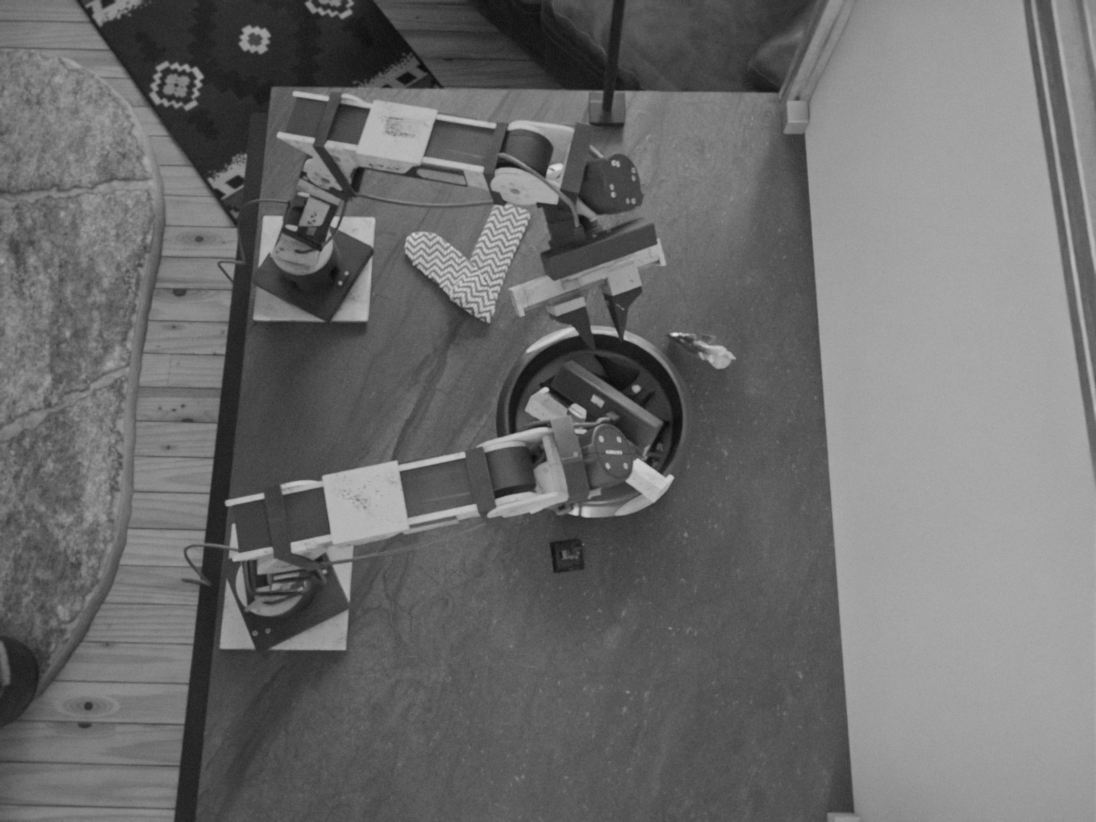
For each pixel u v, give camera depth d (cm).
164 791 198.9
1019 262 81.5
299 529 86.5
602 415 94.3
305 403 137.9
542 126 94.7
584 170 96.2
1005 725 83.1
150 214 230.3
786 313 142.2
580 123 94.0
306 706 126.4
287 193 147.2
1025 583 79.9
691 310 142.2
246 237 145.4
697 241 145.4
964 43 92.8
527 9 213.7
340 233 142.6
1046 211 77.2
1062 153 68.8
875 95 118.1
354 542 86.8
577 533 132.9
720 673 127.8
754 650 128.7
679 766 124.6
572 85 232.5
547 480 93.1
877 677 115.1
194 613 208.9
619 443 90.9
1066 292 67.2
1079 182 65.7
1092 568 70.1
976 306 89.6
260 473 135.0
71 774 199.7
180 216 235.4
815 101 144.8
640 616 129.8
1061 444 74.6
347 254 141.7
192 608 209.2
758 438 136.9
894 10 111.9
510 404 133.5
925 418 101.4
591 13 199.9
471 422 137.3
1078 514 72.1
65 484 211.7
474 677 127.5
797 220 146.4
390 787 123.7
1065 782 73.5
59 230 228.8
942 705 96.3
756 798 123.6
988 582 86.6
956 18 94.7
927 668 100.1
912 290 105.4
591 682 127.4
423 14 252.0
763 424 137.4
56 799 198.3
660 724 126.0
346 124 98.4
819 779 124.2
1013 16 83.1
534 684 127.3
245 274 143.8
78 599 204.7
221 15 250.8
